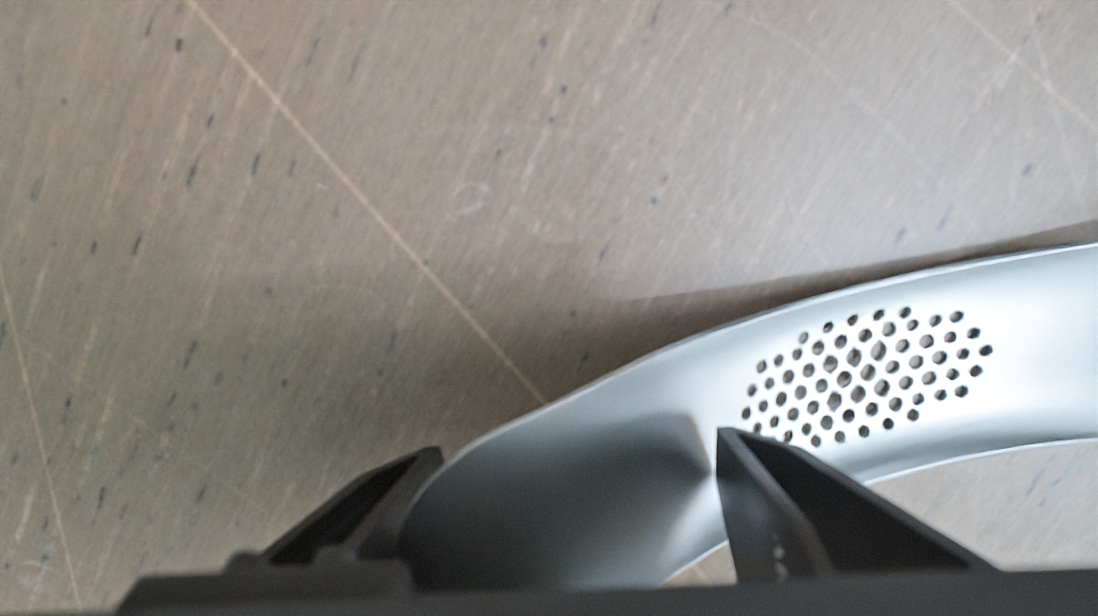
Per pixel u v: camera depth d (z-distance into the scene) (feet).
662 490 0.331
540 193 0.376
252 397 0.411
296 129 0.371
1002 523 0.418
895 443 0.393
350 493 0.295
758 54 0.354
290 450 0.419
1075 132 0.360
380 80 0.363
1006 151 0.363
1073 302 0.365
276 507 0.430
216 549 0.439
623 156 0.369
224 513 0.432
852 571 0.275
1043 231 0.373
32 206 0.385
